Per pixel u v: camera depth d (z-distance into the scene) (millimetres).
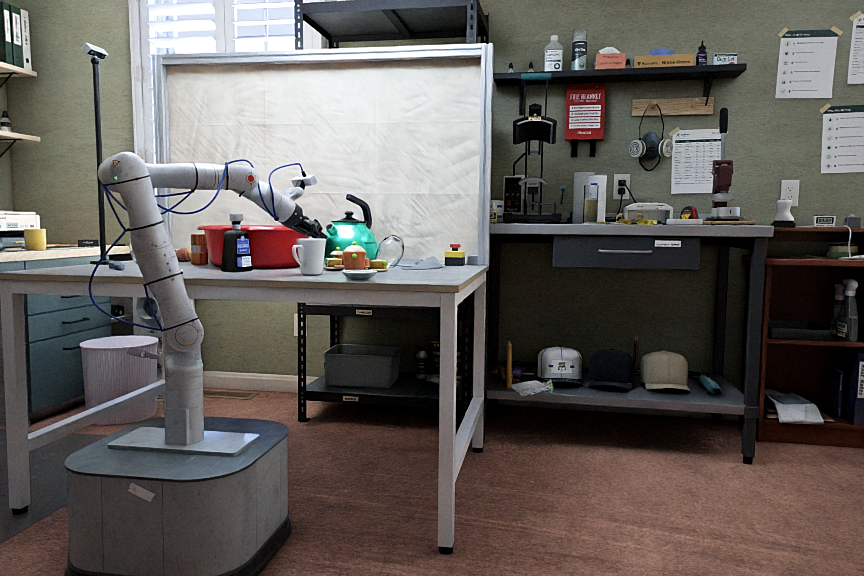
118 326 3577
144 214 1627
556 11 3061
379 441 2705
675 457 2564
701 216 2986
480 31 3105
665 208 2781
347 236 2396
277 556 1782
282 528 1836
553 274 3168
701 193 3011
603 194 2798
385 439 2731
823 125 2895
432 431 2840
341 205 2648
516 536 1906
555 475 2365
